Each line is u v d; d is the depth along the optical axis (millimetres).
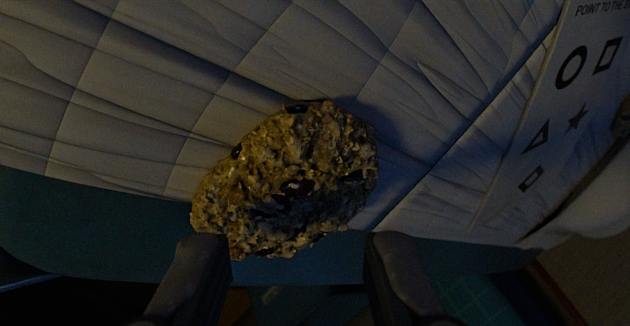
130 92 87
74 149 90
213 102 100
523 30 135
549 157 239
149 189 111
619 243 605
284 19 92
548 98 178
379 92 126
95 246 122
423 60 124
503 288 766
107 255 128
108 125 90
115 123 91
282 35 95
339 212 140
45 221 105
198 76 93
